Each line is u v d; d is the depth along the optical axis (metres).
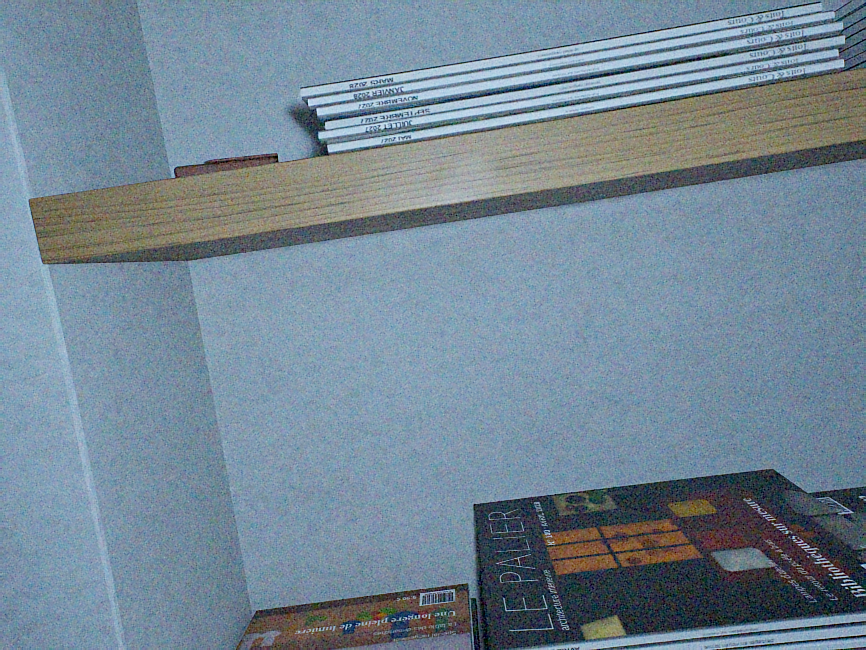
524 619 0.407
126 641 0.416
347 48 0.572
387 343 0.600
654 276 0.587
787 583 0.408
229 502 0.615
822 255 0.581
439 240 0.588
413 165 0.370
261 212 0.375
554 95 0.358
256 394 0.609
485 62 0.358
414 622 0.563
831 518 0.482
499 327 0.596
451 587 0.611
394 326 0.599
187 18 0.573
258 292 0.598
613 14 0.563
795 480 0.605
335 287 0.596
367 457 0.613
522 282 0.591
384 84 0.360
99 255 0.381
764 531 0.475
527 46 0.567
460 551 0.621
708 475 0.606
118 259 0.432
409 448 0.611
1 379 0.395
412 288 0.594
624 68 0.355
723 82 0.358
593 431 0.605
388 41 0.570
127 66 0.534
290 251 0.593
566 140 0.366
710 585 0.416
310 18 0.570
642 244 0.584
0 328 0.391
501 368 0.600
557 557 0.479
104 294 0.446
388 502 0.618
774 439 0.601
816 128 0.362
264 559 0.628
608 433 0.605
